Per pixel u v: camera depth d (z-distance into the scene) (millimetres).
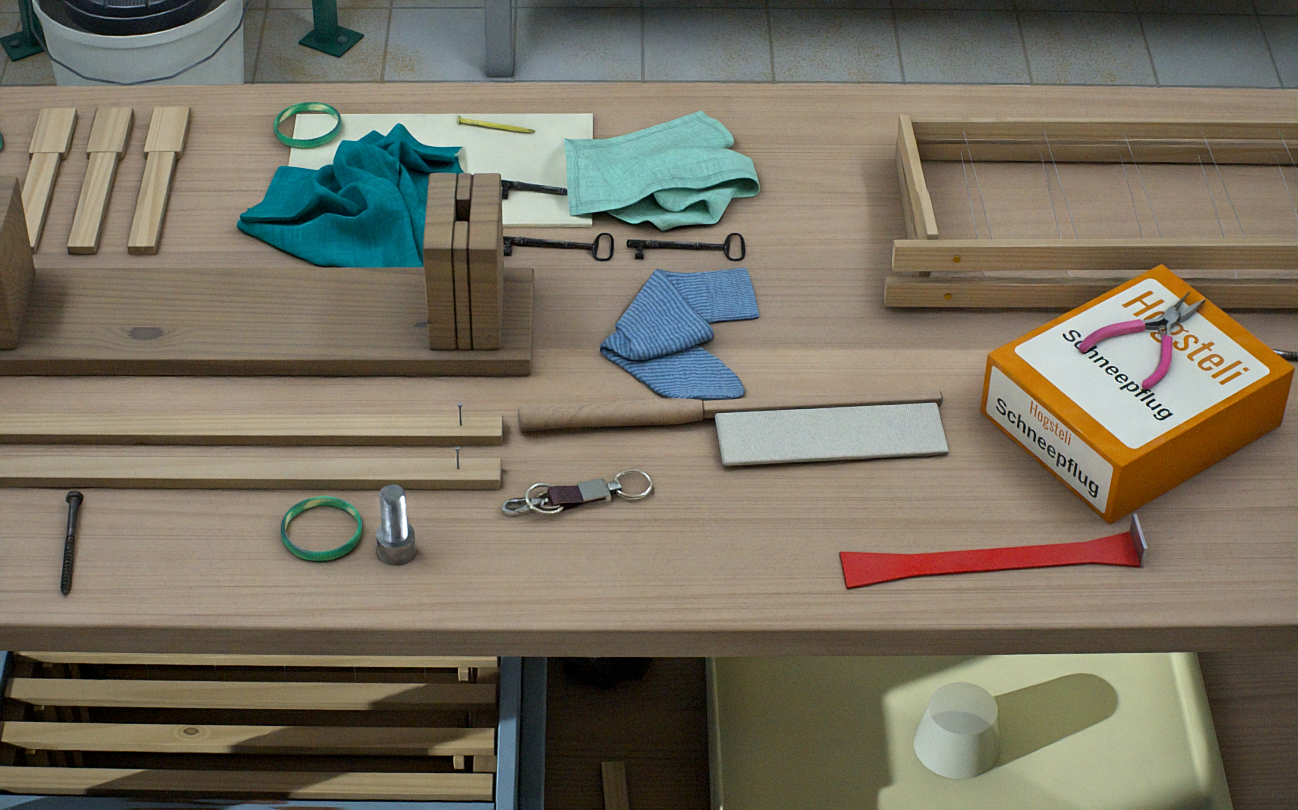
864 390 2094
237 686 2399
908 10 3998
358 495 2002
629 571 1942
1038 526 1977
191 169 2317
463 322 2079
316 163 2317
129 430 2040
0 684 2392
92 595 1920
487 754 2352
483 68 3876
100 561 1947
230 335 2115
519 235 2245
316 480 2000
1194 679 2533
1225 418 1993
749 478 2017
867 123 2369
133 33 3503
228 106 2390
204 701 2387
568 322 2157
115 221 2260
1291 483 2011
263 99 2398
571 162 2272
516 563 1948
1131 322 2048
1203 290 2148
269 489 2007
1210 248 2123
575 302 2177
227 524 1978
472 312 2072
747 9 3997
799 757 2524
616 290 2189
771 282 2197
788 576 1938
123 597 1919
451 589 1927
